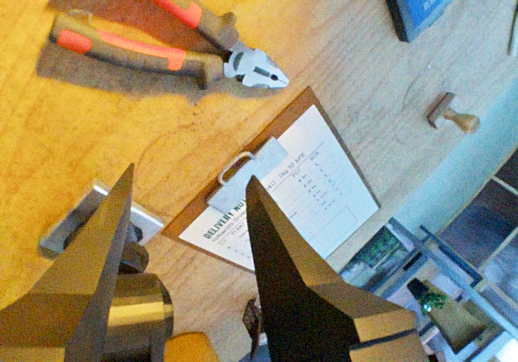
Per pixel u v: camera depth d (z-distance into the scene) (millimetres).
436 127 411
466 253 5224
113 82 203
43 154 206
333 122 329
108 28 182
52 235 231
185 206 301
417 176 501
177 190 285
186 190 290
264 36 236
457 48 357
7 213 215
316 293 85
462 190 3075
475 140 2523
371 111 348
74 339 52
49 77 180
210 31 195
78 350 56
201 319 443
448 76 382
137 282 175
